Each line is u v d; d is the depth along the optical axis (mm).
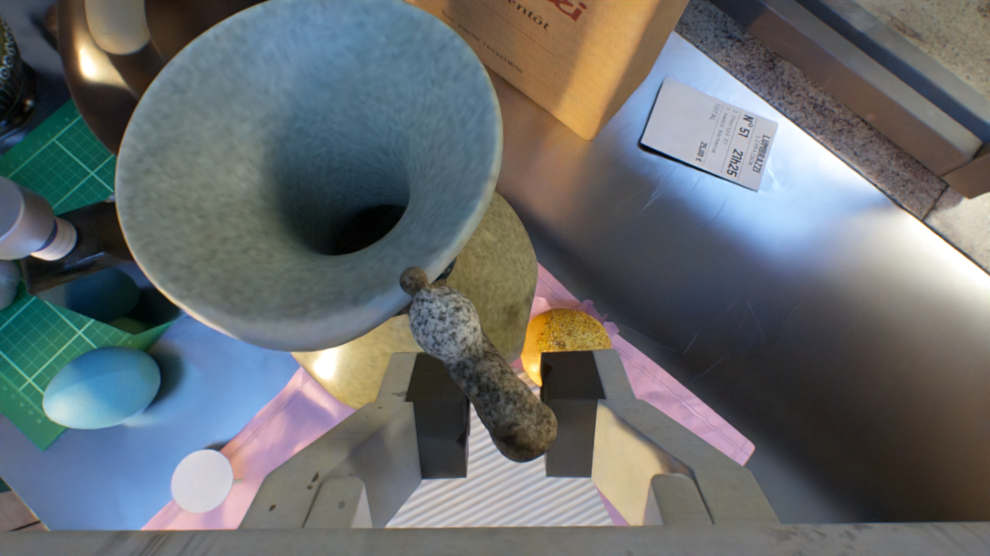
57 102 468
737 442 433
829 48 479
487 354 68
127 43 187
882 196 492
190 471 387
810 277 470
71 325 423
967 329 467
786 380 448
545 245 463
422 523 403
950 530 52
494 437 67
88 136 460
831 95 514
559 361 94
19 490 396
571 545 51
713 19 527
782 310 462
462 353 67
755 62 518
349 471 73
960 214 493
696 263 467
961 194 498
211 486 385
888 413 446
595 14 355
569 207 473
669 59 514
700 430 433
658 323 453
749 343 453
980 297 475
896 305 469
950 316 469
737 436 434
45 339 419
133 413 383
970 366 460
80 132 460
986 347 464
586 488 416
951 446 443
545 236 465
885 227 485
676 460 70
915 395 451
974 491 435
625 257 465
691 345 450
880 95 475
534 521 408
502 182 474
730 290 463
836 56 478
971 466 440
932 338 463
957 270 480
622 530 53
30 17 486
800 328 459
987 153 449
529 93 486
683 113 497
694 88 503
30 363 414
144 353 395
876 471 435
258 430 414
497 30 444
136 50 190
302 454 73
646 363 444
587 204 474
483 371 66
